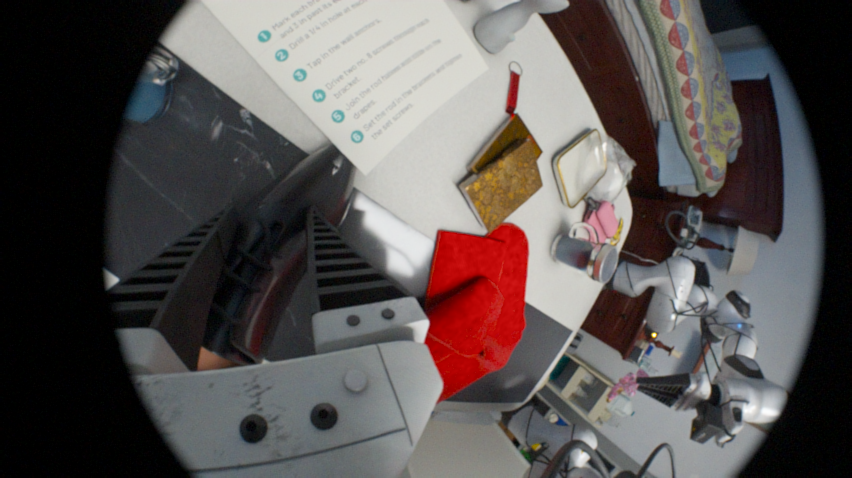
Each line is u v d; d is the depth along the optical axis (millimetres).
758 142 1025
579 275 414
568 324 445
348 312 65
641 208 1472
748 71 1222
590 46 960
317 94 108
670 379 287
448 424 1190
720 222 1257
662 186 1514
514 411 583
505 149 241
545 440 481
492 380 358
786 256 749
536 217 310
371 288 81
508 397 406
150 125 75
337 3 92
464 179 240
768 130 943
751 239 867
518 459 1029
